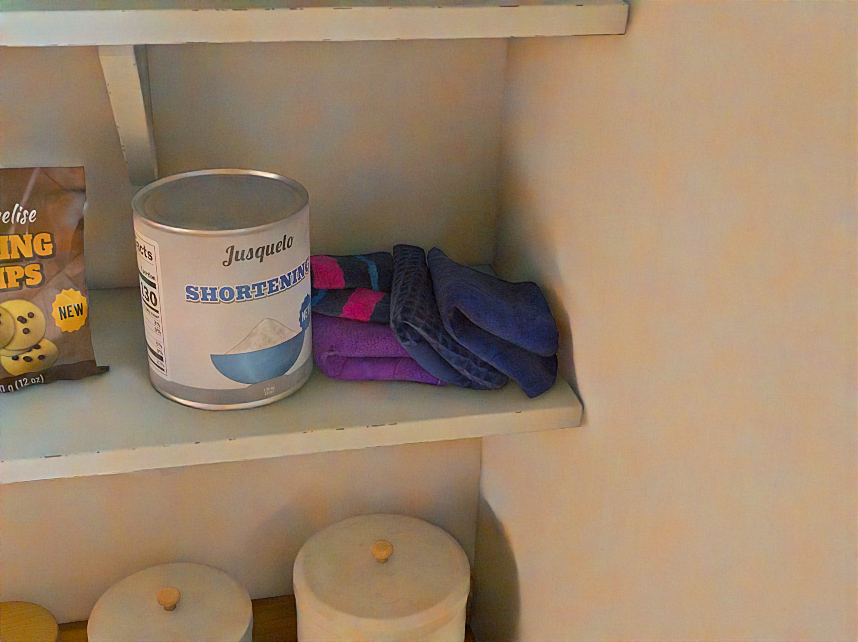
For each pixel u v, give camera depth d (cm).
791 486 53.3
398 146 96.9
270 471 110.3
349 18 63.7
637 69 67.8
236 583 102.2
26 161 90.3
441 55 93.9
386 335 83.2
